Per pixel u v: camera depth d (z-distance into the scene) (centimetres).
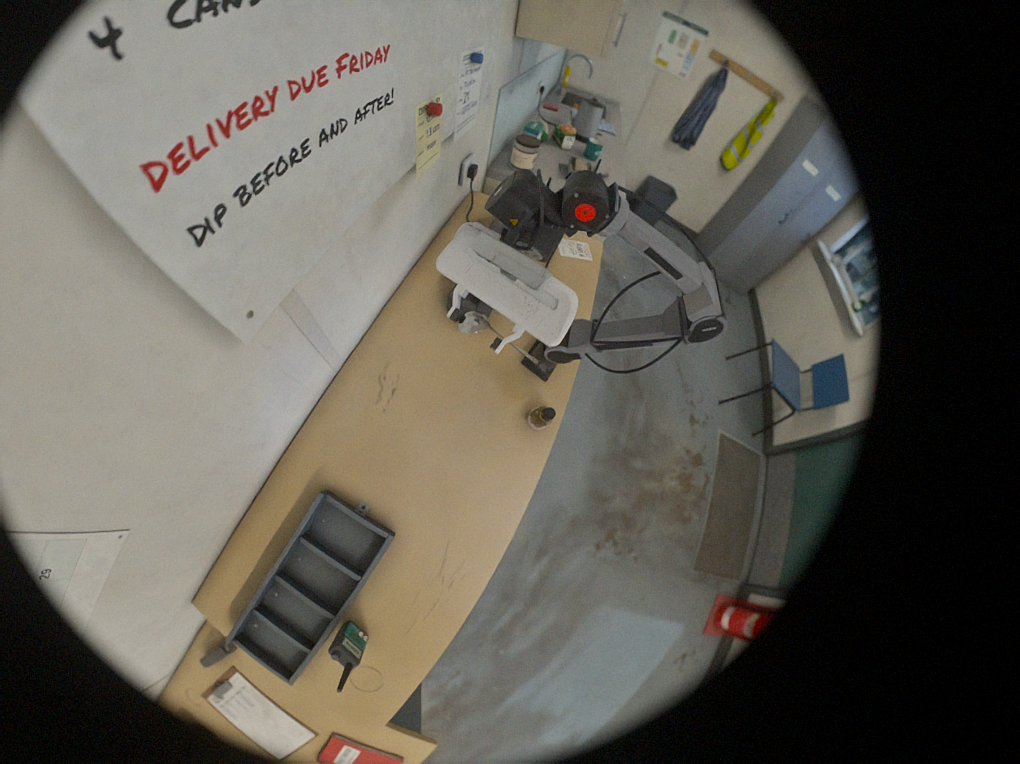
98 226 13.0
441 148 60.6
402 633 37.1
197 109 14.3
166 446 25.9
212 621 34.2
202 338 27.2
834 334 76.6
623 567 97.9
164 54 9.7
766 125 93.1
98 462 17.0
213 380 30.9
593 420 140.2
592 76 165.2
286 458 55.0
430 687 73.2
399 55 29.1
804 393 93.2
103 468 17.6
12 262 7.5
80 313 13.6
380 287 66.8
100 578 15.7
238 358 34.0
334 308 52.1
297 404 53.9
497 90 73.8
